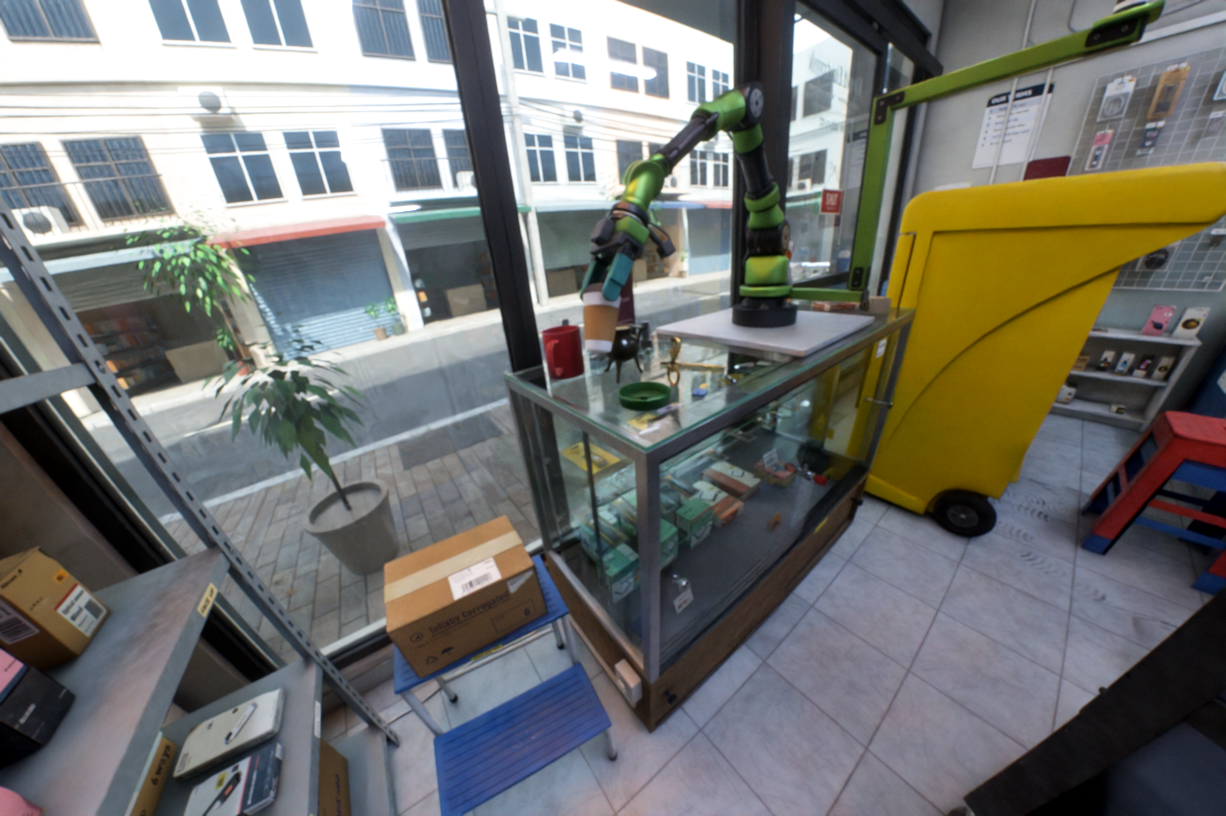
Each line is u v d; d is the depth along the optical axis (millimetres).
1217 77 1140
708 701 902
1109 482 1104
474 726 734
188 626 395
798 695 873
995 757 664
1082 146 1542
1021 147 1732
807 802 673
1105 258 751
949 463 1224
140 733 281
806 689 882
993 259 941
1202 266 1342
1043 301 886
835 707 829
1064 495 1305
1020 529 1202
